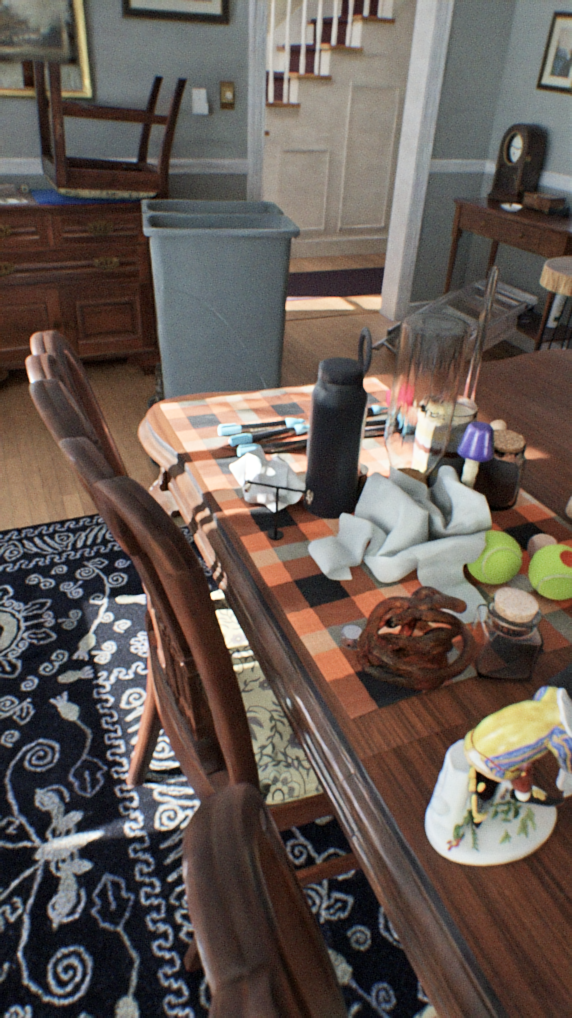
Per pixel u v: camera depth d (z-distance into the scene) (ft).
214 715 2.651
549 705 1.590
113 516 2.114
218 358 7.763
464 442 2.748
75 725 5.065
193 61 10.011
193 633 2.188
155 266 7.102
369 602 2.599
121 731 5.039
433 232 13.157
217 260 7.112
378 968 3.778
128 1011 3.553
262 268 7.261
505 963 1.558
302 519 3.062
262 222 7.733
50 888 4.061
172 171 10.665
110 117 8.476
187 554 1.901
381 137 17.474
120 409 9.755
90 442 2.097
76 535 7.091
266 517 3.062
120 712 5.185
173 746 3.546
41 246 9.290
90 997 3.598
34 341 2.848
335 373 2.704
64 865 4.181
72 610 6.122
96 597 6.285
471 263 13.744
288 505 3.150
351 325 13.522
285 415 3.972
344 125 16.935
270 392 4.247
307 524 3.030
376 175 17.965
